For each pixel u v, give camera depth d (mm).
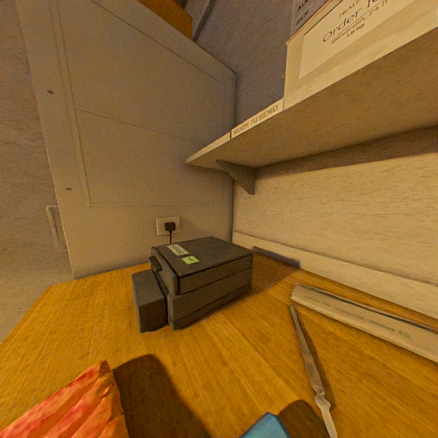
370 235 321
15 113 645
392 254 298
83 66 336
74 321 243
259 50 497
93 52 342
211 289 250
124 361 183
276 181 496
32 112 672
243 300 296
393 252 296
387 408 142
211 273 244
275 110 211
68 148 343
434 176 249
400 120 226
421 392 154
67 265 830
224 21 617
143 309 209
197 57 485
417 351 190
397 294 285
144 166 444
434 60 130
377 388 157
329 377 167
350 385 160
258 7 483
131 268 434
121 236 438
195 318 239
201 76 504
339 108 198
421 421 134
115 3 351
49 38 302
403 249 285
